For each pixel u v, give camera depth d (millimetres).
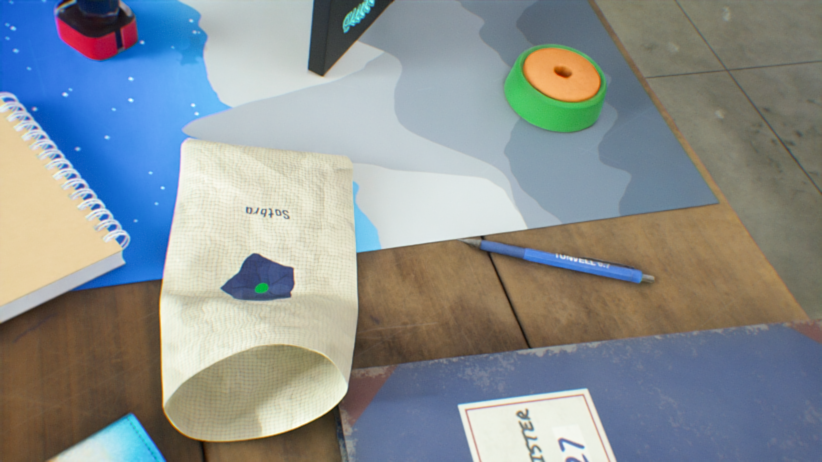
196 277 512
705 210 636
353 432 449
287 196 544
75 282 495
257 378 481
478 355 493
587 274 576
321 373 474
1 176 521
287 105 627
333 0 601
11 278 479
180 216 525
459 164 620
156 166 568
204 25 666
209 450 453
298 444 463
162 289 507
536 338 535
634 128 680
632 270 575
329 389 459
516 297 553
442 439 456
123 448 435
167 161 572
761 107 1982
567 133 662
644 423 485
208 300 481
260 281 521
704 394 505
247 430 458
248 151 558
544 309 551
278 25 682
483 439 460
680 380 508
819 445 497
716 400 504
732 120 1935
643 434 480
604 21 767
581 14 766
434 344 519
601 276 577
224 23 671
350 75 660
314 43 632
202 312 468
